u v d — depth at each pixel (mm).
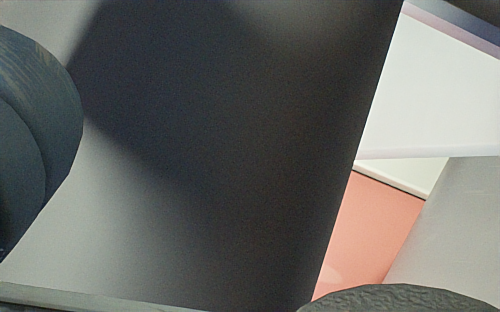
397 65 485
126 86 160
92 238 157
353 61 172
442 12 323
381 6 176
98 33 162
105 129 159
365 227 636
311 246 172
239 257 162
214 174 160
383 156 487
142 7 162
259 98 163
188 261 159
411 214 646
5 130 124
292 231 167
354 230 634
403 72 480
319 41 167
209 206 160
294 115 166
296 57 165
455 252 501
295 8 165
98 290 156
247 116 162
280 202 165
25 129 126
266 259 164
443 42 463
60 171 132
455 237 506
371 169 626
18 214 124
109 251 157
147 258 157
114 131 159
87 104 160
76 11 164
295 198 167
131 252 157
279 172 165
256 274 164
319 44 167
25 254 157
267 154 163
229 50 162
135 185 158
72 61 162
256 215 163
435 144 449
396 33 492
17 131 125
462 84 446
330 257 628
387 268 640
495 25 337
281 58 164
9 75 129
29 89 129
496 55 337
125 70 160
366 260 636
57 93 132
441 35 466
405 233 645
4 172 122
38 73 131
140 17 161
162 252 158
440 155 458
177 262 158
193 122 160
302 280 171
